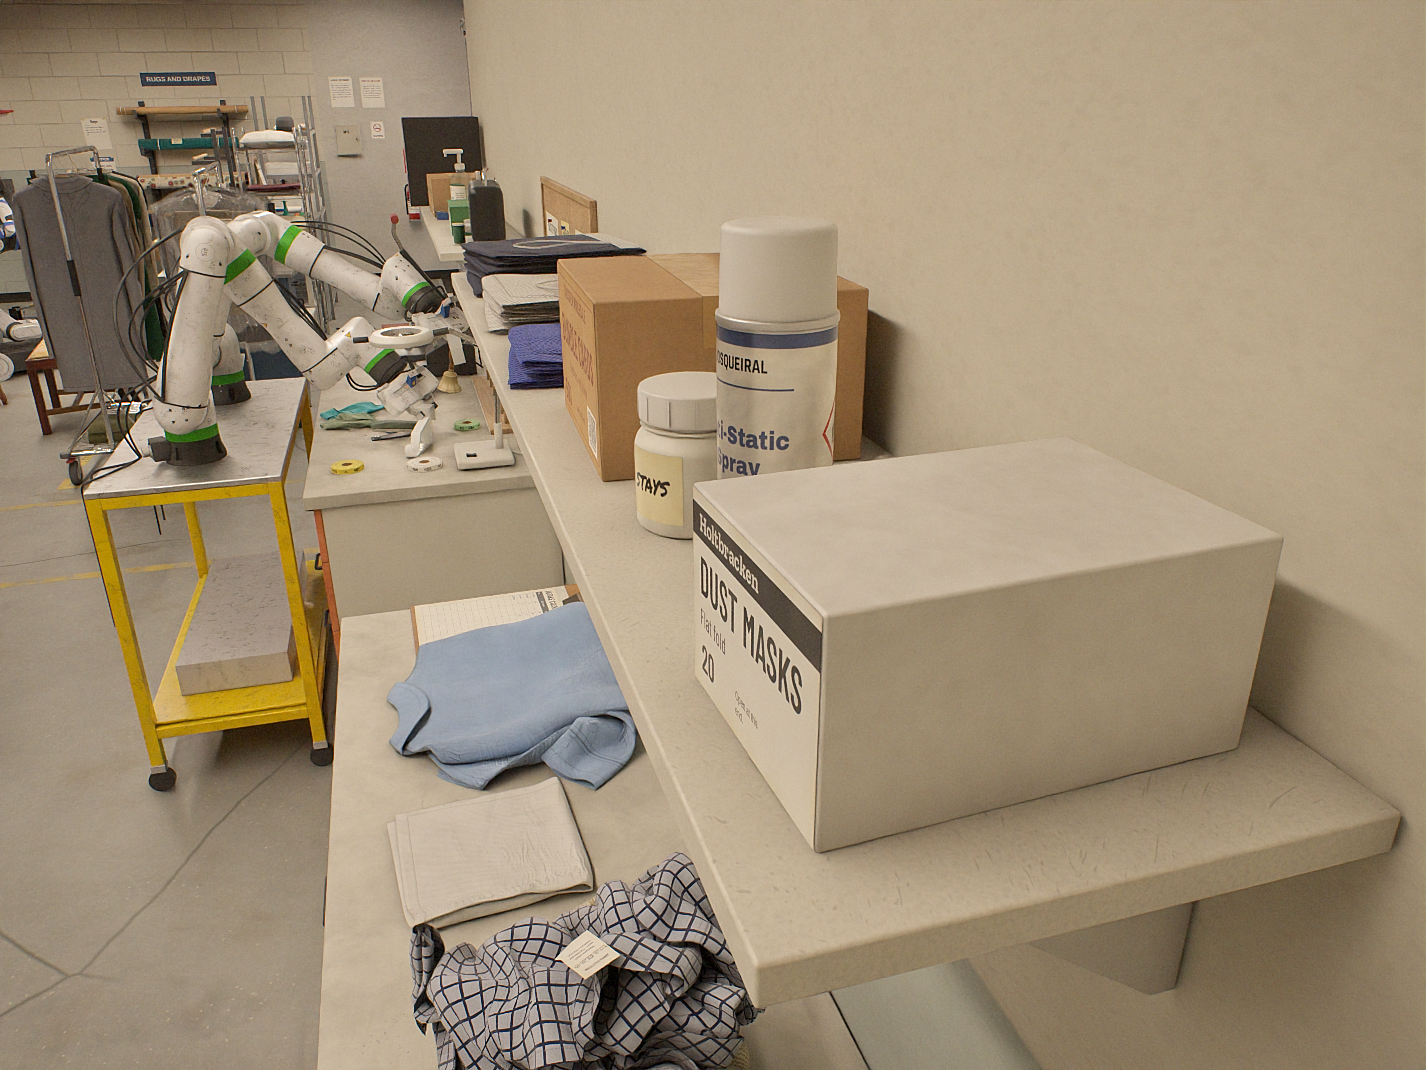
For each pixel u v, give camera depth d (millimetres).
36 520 4948
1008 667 391
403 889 1259
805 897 373
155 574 4383
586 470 795
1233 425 484
